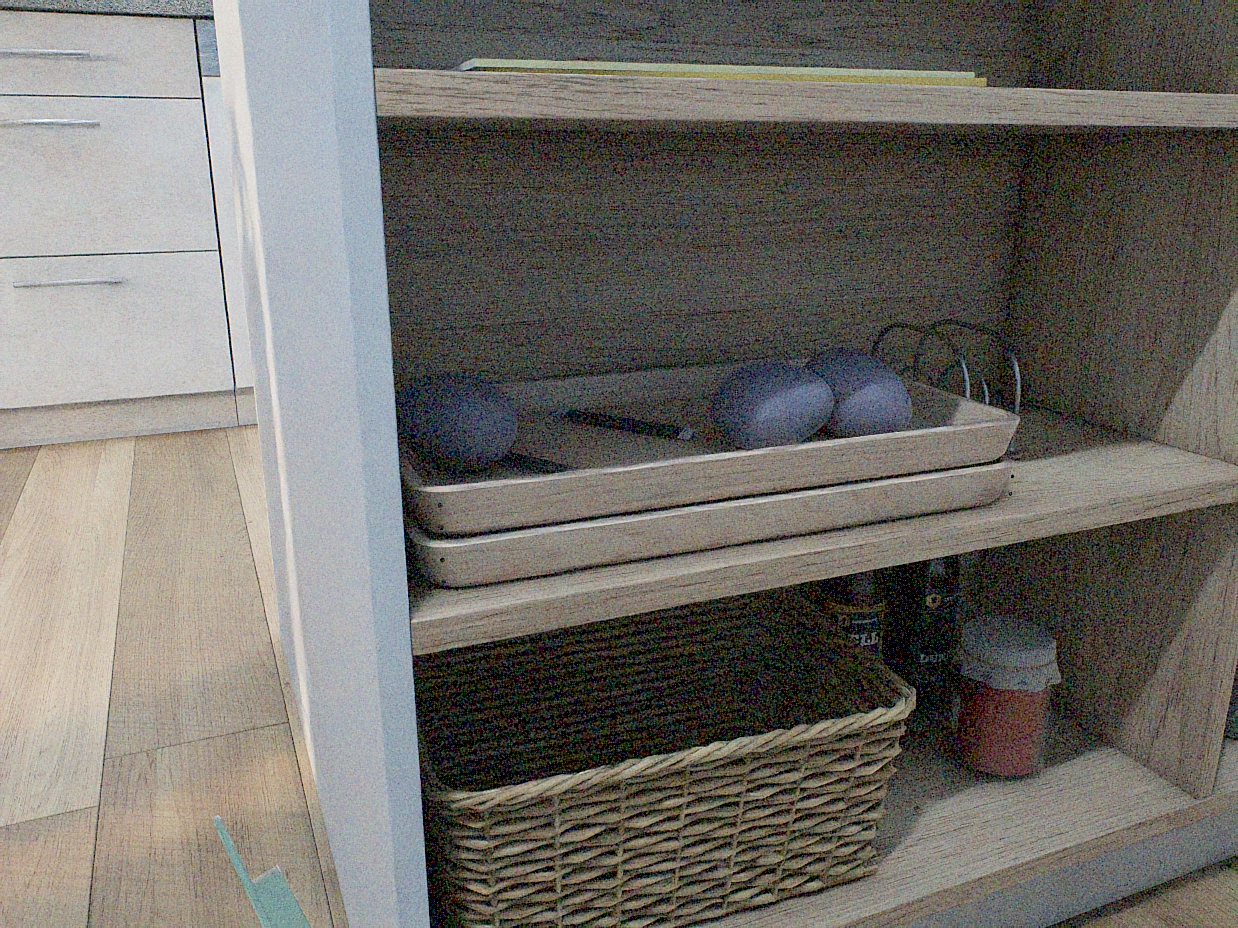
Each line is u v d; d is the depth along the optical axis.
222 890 0.904
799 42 0.807
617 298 0.803
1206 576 0.800
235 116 1.012
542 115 0.471
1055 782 0.855
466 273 0.750
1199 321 0.781
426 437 0.598
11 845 0.962
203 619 1.425
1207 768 0.826
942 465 0.650
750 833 0.681
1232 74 0.735
